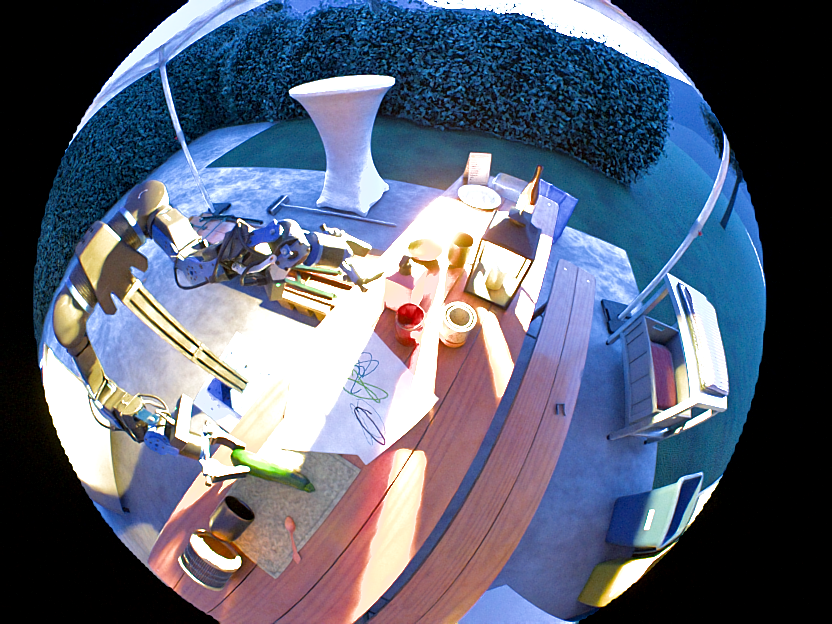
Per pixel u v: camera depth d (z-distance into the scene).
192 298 1.672
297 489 0.437
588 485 0.962
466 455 0.492
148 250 2.059
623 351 1.243
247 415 0.527
